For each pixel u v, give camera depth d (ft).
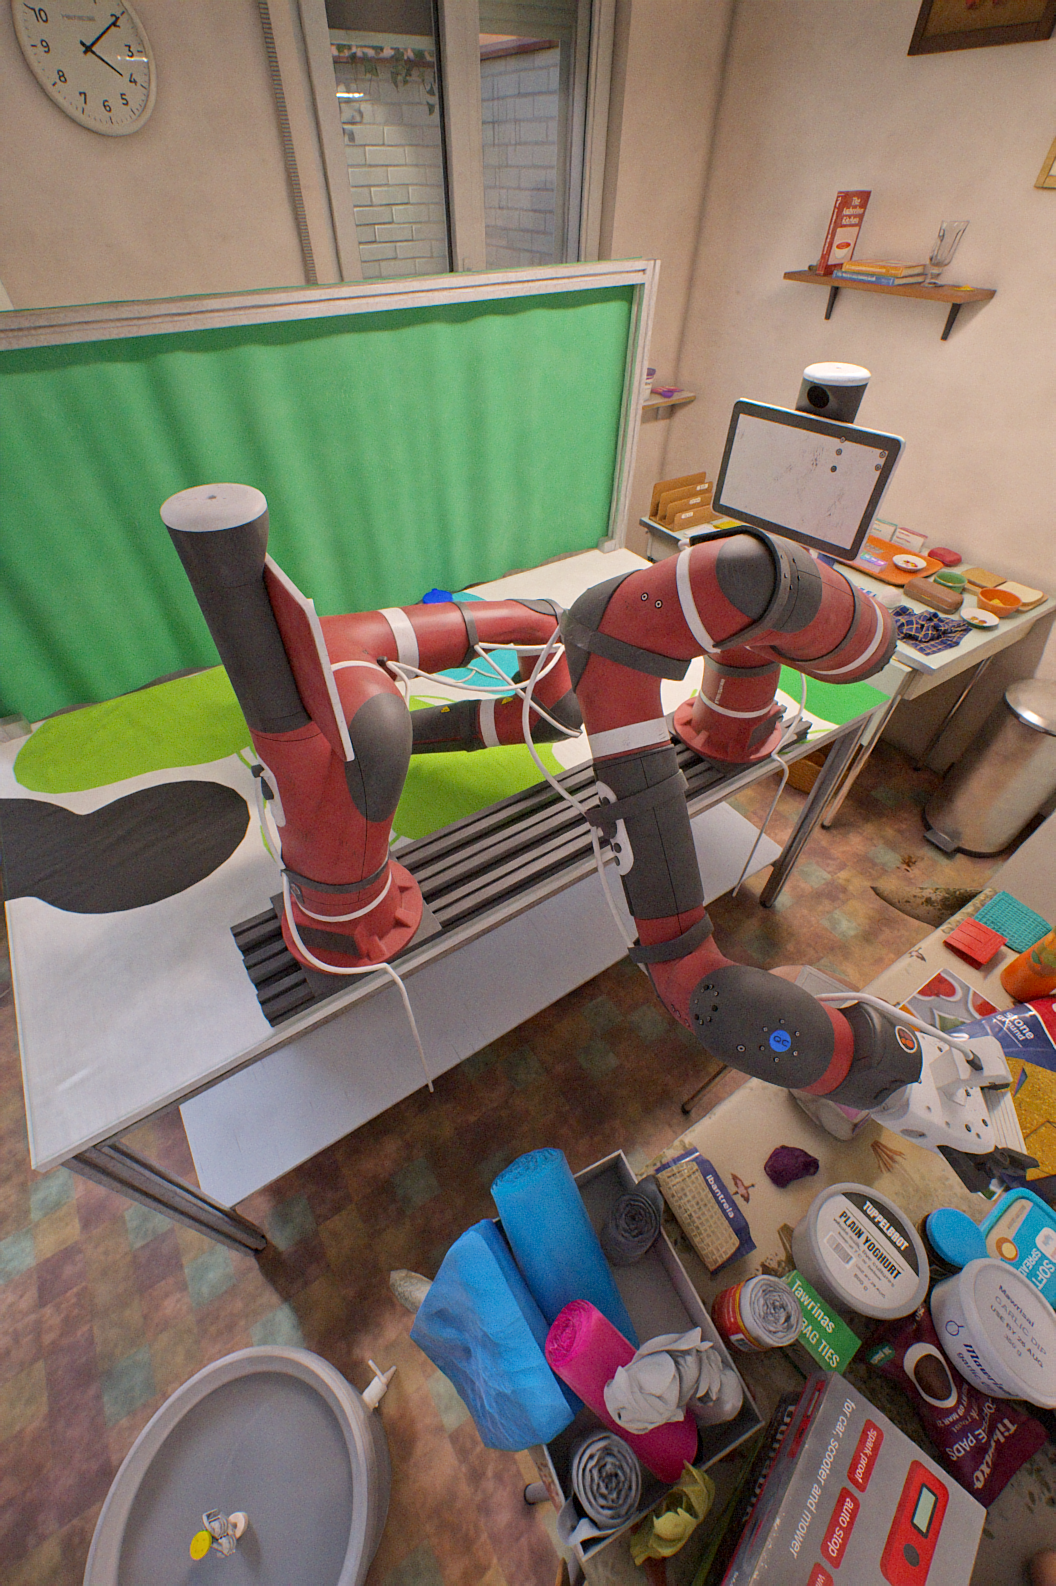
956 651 5.531
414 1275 2.732
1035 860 5.534
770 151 6.739
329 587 5.090
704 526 7.348
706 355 8.336
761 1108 2.755
